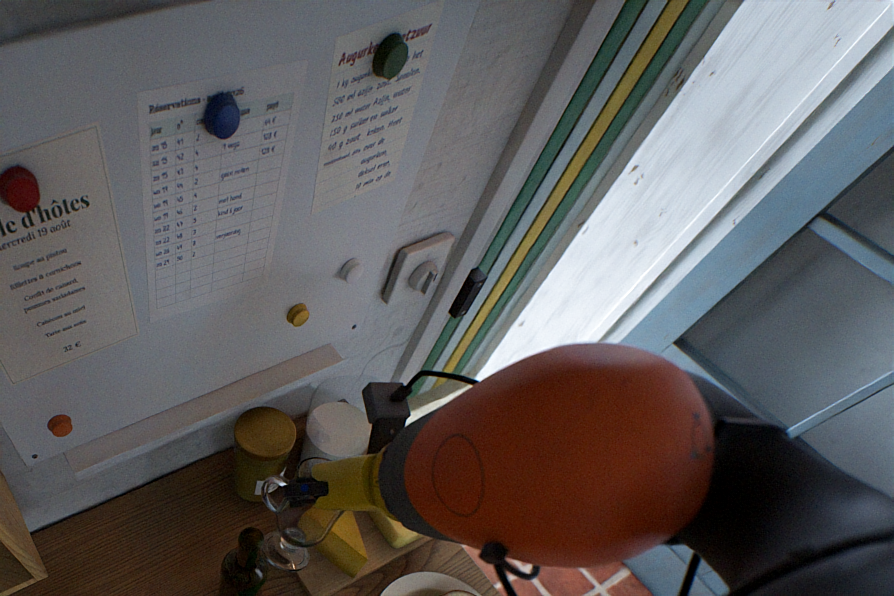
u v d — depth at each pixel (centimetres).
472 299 82.6
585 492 23.7
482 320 170.5
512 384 26.3
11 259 43.0
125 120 38.4
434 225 67.8
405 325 85.6
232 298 59.1
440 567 81.6
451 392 204.6
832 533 21.7
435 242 68.1
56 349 53.1
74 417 63.1
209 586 79.6
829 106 98.6
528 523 26.1
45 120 36.0
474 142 59.2
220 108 39.8
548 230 144.1
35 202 38.9
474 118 56.3
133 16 33.6
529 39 51.3
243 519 84.4
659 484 22.9
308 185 51.1
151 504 85.1
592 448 23.2
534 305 168.3
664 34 103.5
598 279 147.9
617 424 22.8
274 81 41.2
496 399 26.9
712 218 119.5
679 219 125.9
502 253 142.5
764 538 25.5
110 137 38.9
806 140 102.9
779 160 107.2
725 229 119.3
